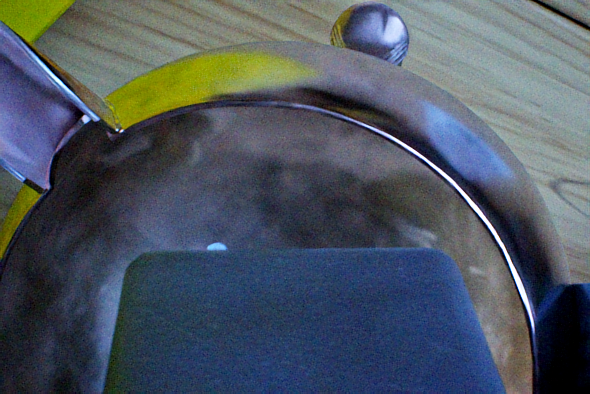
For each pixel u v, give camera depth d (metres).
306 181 0.248
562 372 0.197
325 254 0.135
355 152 0.244
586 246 0.375
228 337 0.117
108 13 0.298
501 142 0.207
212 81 0.192
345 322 0.120
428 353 0.115
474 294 0.243
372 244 0.250
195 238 0.250
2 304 0.219
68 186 0.229
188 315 0.121
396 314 0.122
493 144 0.202
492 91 0.336
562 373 0.197
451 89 0.333
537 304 0.190
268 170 0.247
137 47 0.305
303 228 0.251
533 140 0.348
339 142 0.243
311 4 0.309
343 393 0.108
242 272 0.130
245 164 0.246
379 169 0.245
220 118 0.239
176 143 0.240
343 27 0.254
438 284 0.128
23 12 0.268
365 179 0.246
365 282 0.129
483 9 0.322
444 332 0.119
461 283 0.131
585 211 0.367
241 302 0.124
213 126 0.240
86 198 0.235
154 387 0.108
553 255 0.199
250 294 0.125
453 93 0.334
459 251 0.244
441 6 0.318
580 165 0.357
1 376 0.217
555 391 0.194
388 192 0.246
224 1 0.303
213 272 0.130
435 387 0.110
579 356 0.201
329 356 0.114
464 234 0.242
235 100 0.187
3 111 0.192
